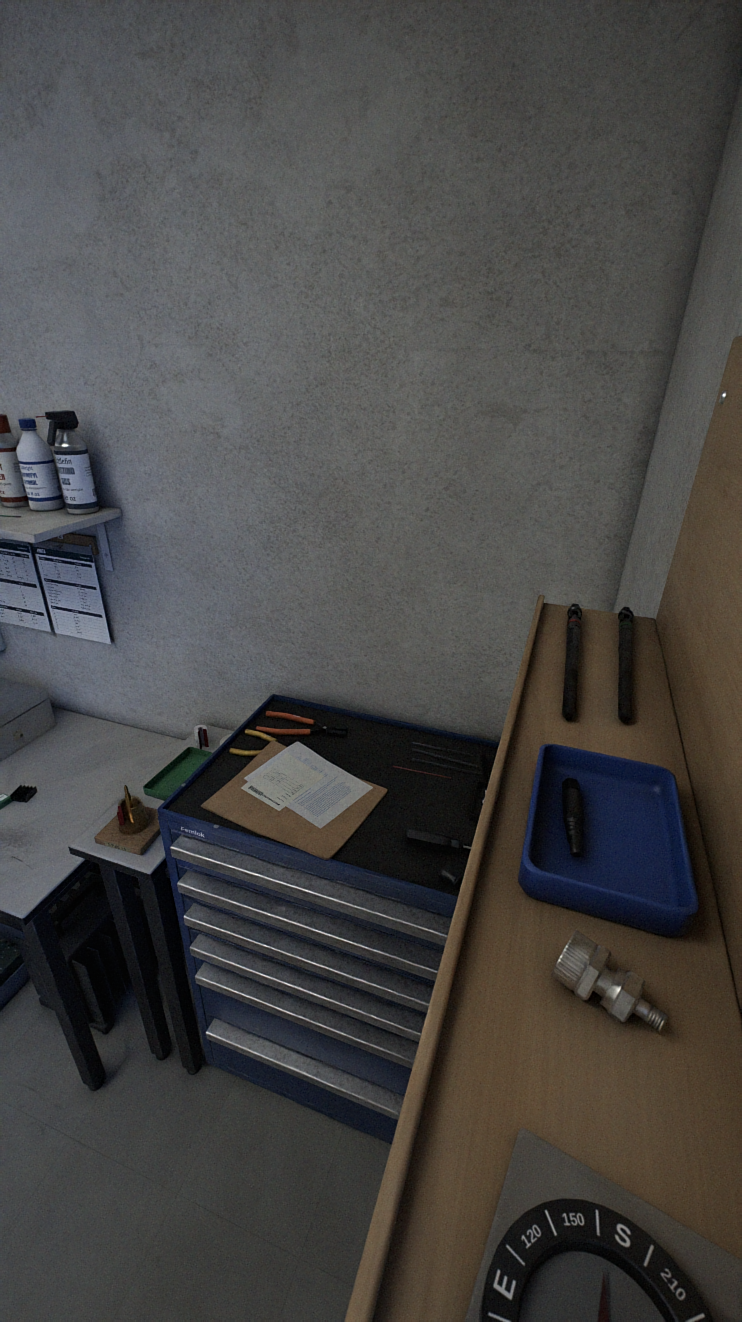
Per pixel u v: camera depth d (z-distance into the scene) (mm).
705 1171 167
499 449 1003
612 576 1031
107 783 1441
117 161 1011
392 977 997
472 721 1265
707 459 440
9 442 1269
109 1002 1603
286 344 1049
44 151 1047
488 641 1169
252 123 918
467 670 1214
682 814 276
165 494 1280
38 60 984
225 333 1078
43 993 1590
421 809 1064
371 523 1144
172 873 1105
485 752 1224
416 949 945
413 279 936
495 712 1235
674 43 726
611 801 304
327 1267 1192
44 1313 1127
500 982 217
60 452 1214
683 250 808
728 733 279
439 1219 157
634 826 288
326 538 1192
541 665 447
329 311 1000
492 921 241
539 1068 191
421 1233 154
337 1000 1051
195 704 1538
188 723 1580
